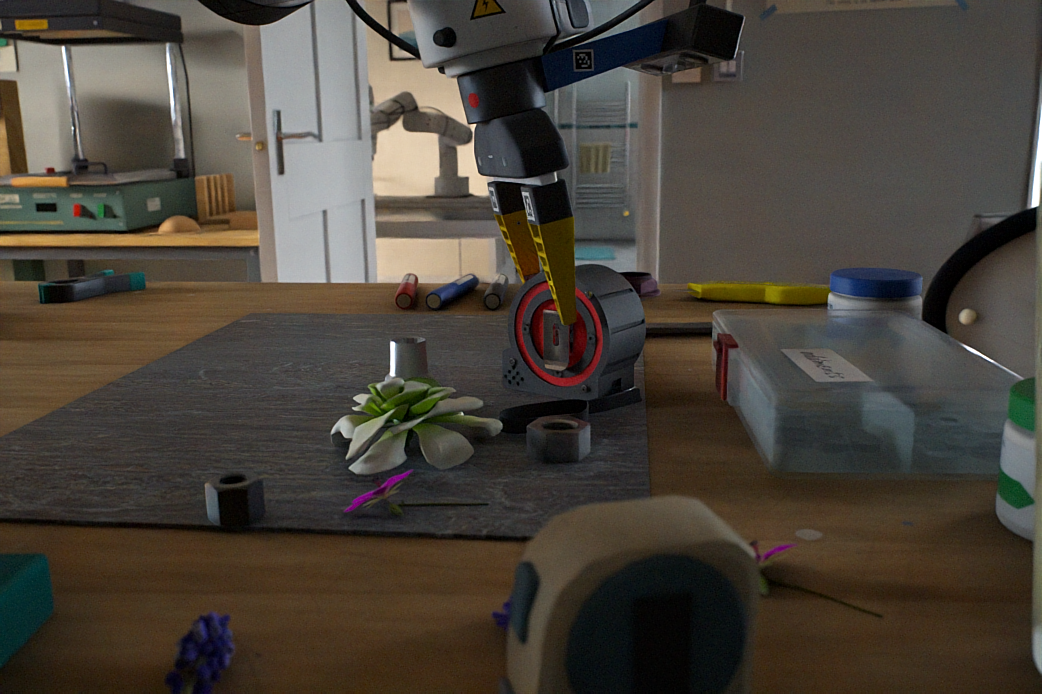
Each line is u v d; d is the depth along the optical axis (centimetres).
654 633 25.8
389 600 36.6
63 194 263.3
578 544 26.3
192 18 306.7
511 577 38.3
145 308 97.7
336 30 275.5
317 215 260.7
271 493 47.0
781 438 51.8
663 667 26.1
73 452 53.4
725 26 56.2
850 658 32.2
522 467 50.0
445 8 55.2
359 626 34.7
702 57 57.9
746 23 288.1
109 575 39.0
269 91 221.4
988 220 271.8
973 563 38.9
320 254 263.6
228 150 315.0
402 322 87.7
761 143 295.3
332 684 31.1
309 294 104.6
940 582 37.4
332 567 39.4
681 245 305.0
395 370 59.4
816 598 36.3
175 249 259.5
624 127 862.3
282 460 51.6
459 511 44.4
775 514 44.1
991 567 38.6
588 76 59.9
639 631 25.7
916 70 285.6
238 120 312.4
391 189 614.9
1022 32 280.0
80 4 252.6
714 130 296.0
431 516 43.9
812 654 32.5
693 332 81.1
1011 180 289.4
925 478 48.2
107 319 92.3
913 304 71.5
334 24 273.6
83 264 324.2
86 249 262.5
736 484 47.8
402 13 588.8
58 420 59.4
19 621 33.2
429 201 400.1
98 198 262.4
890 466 50.0
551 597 25.6
